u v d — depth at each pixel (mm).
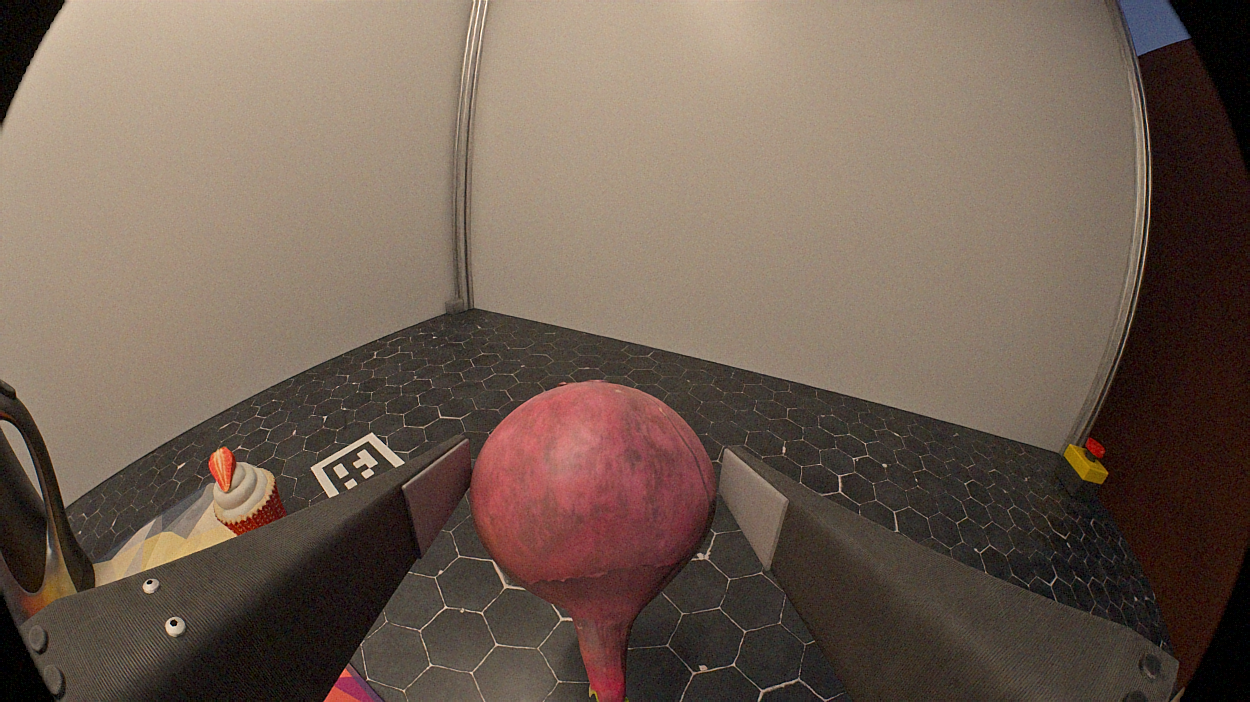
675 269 508
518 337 583
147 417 155
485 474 79
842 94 301
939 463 292
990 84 170
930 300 344
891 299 375
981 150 225
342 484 240
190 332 218
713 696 124
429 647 136
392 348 516
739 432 367
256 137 229
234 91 163
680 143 432
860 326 410
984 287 291
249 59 155
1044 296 231
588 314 603
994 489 230
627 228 517
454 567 196
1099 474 129
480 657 139
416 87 434
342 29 252
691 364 522
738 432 367
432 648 136
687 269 500
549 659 145
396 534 52
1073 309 199
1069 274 191
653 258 517
